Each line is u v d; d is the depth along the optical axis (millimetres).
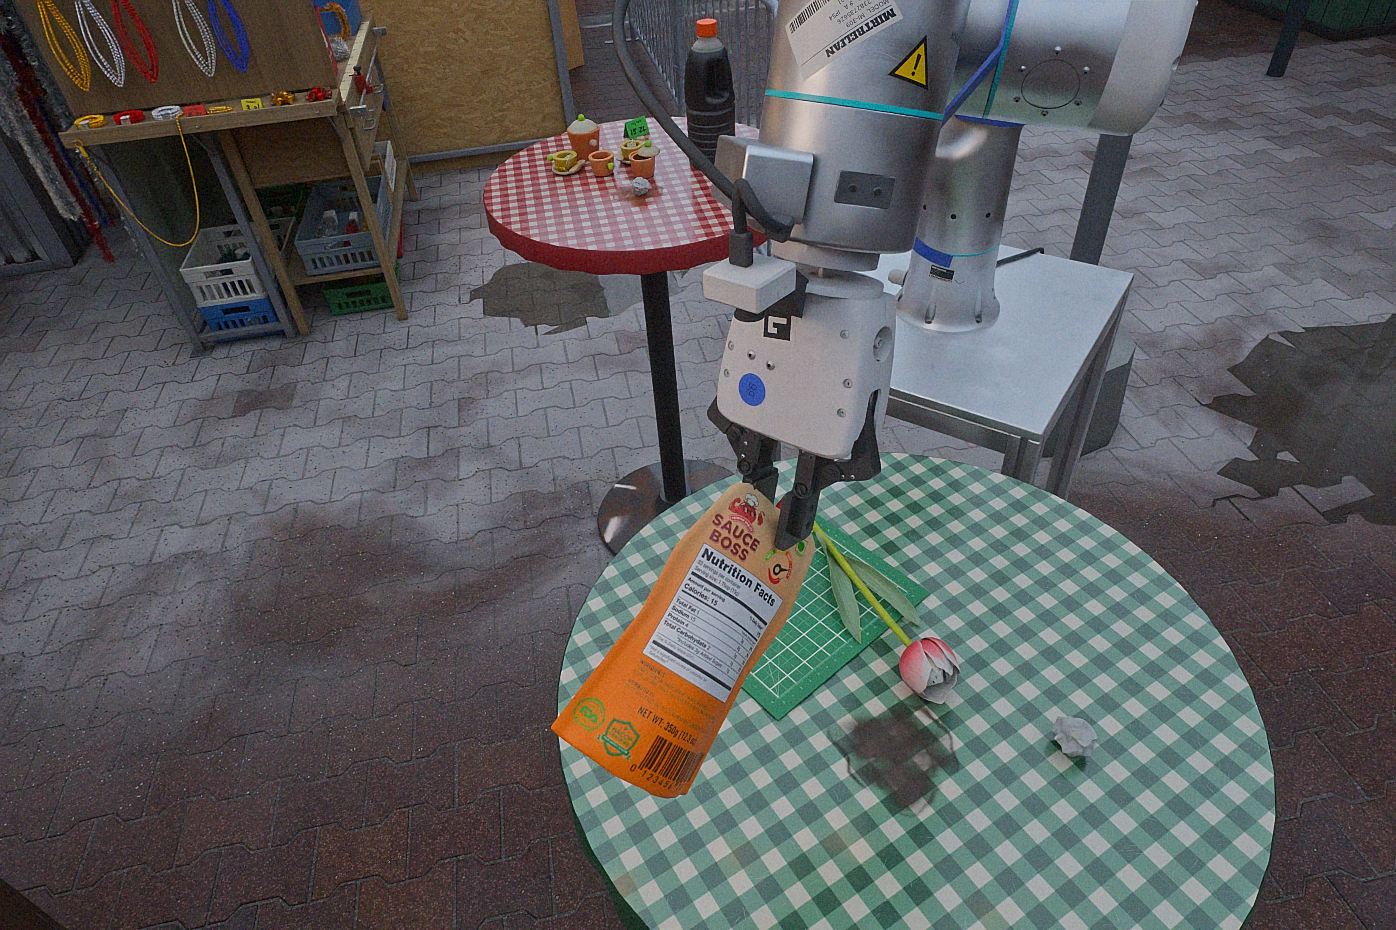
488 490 2744
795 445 533
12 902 1534
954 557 1028
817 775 831
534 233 1739
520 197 1874
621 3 458
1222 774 808
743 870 768
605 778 842
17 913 1541
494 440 2932
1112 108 502
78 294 3897
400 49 4250
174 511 2757
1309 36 5519
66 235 4077
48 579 2564
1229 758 820
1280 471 2598
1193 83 5032
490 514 2659
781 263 456
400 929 1760
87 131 2729
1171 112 4729
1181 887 736
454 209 4346
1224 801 789
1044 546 1032
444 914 1776
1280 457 2642
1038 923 721
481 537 2587
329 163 3160
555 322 3482
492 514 2659
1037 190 4113
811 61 440
